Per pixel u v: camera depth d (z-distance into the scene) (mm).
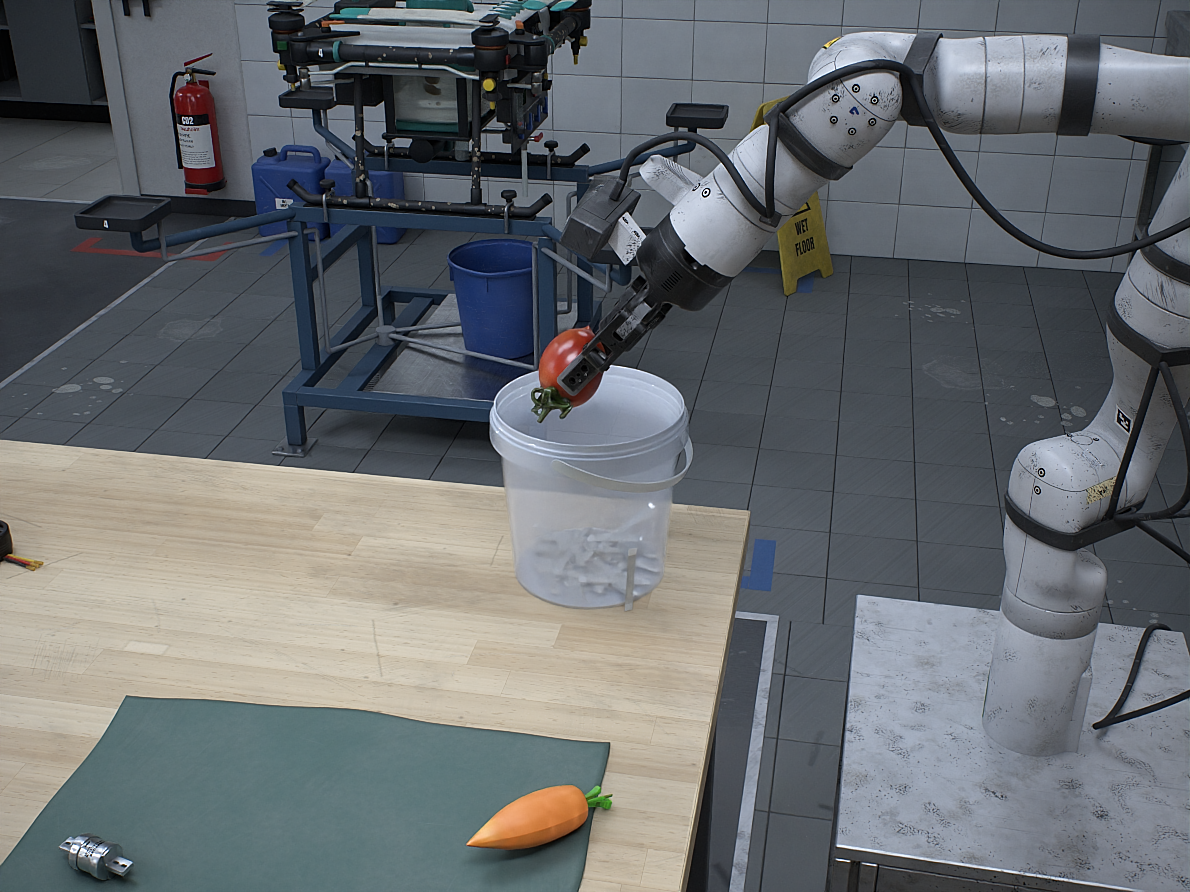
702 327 4385
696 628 1399
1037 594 1281
